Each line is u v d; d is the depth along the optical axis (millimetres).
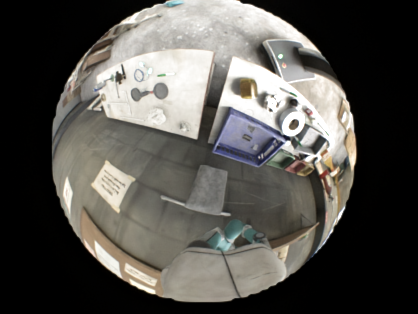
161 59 283
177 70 328
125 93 437
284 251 143
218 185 401
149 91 420
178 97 441
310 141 372
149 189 393
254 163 559
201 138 713
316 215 284
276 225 330
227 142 597
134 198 340
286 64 361
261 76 269
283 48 240
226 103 416
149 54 253
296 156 495
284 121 335
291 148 482
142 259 142
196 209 322
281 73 458
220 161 597
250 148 585
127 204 307
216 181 414
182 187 441
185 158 564
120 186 349
